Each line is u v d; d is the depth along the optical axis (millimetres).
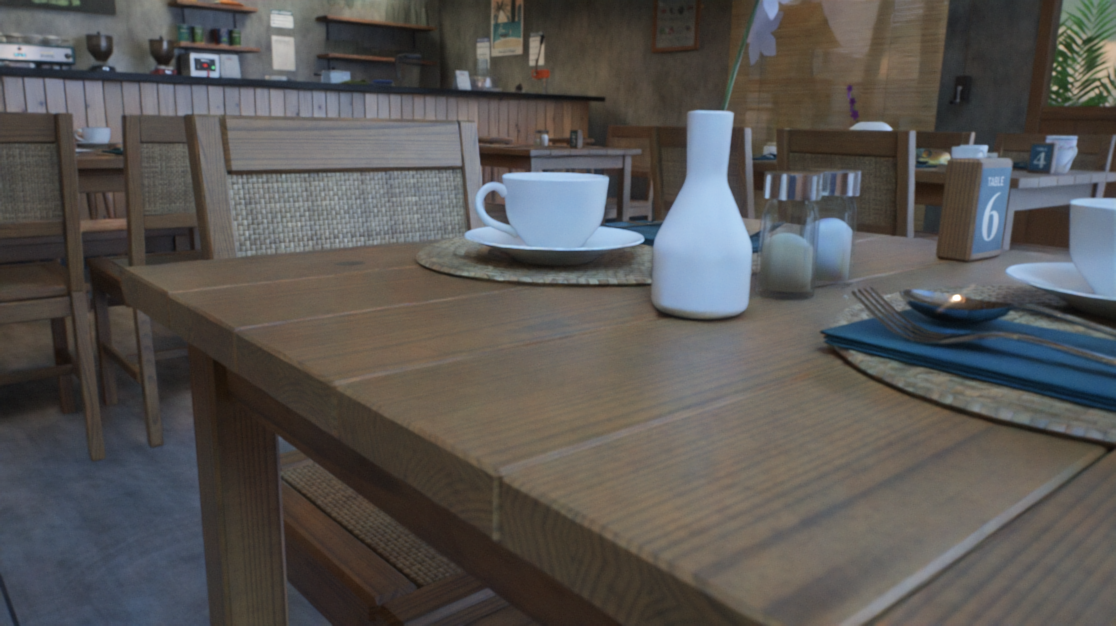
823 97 5436
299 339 447
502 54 8008
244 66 7547
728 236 495
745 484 276
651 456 298
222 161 990
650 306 547
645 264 676
